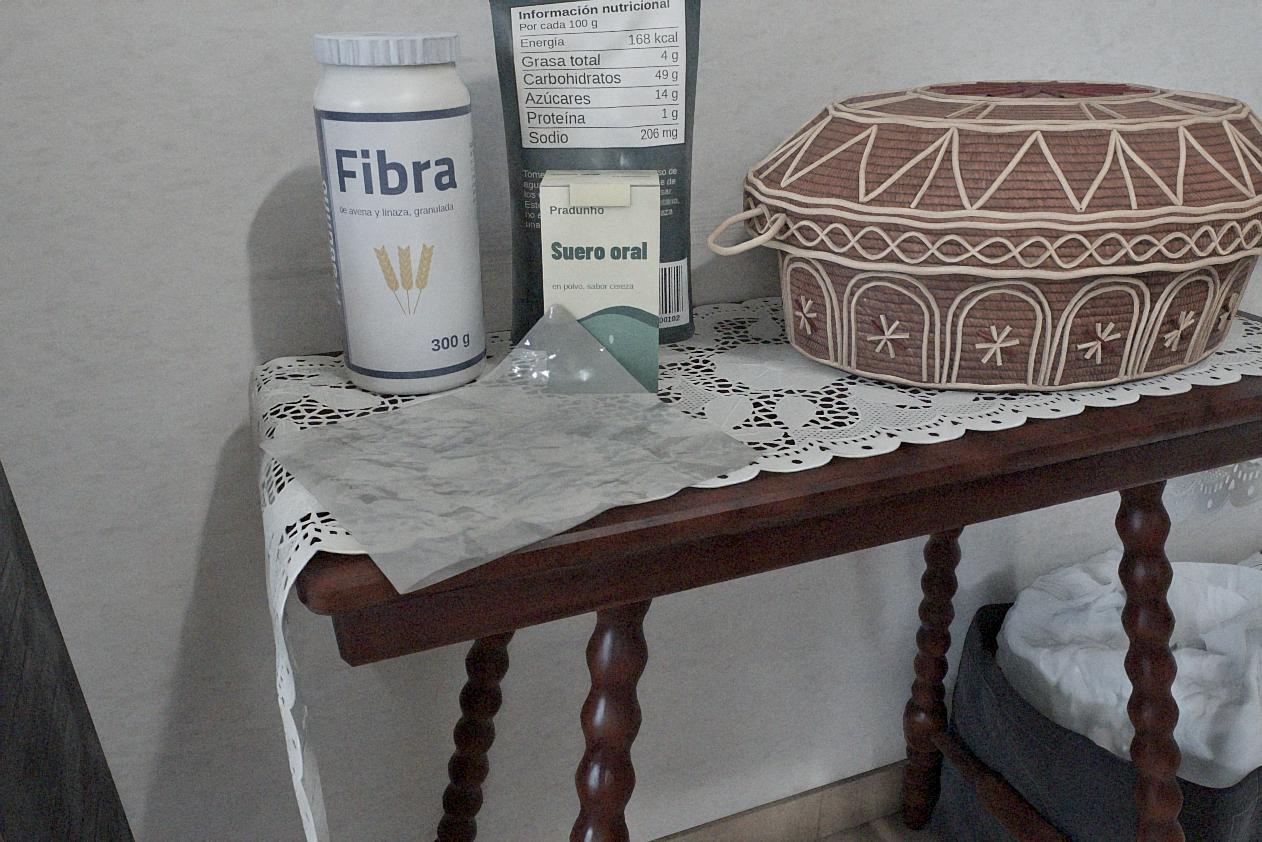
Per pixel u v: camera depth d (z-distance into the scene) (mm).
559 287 582
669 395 606
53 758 601
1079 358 595
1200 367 652
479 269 612
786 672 1045
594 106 621
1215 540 1246
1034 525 1109
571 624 918
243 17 646
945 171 552
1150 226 544
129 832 751
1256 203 572
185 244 681
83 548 728
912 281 577
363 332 591
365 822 910
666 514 472
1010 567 1119
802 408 587
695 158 800
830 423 569
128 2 620
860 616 1057
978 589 1112
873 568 1039
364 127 541
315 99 556
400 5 678
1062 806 900
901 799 1179
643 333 593
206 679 801
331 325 738
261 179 684
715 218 825
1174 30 936
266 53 658
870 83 835
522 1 623
